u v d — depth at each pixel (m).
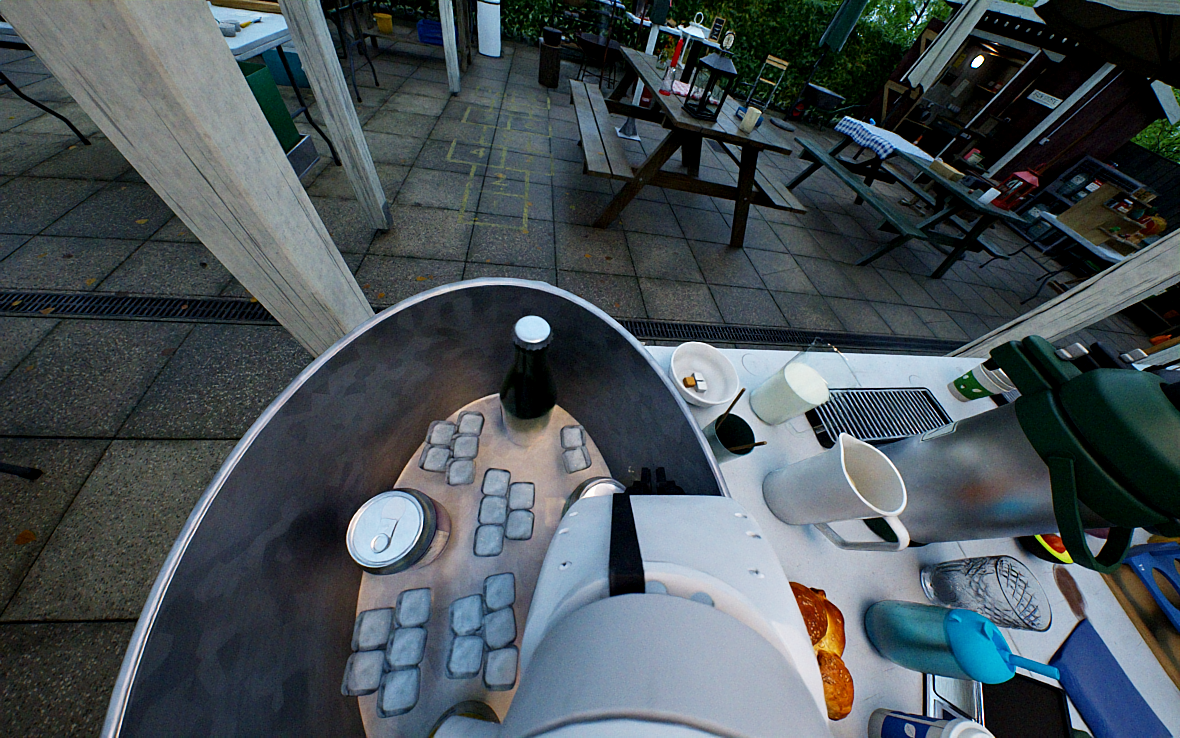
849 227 3.111
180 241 1.304
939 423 0.560
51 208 1.246
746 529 0.125
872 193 2.517
